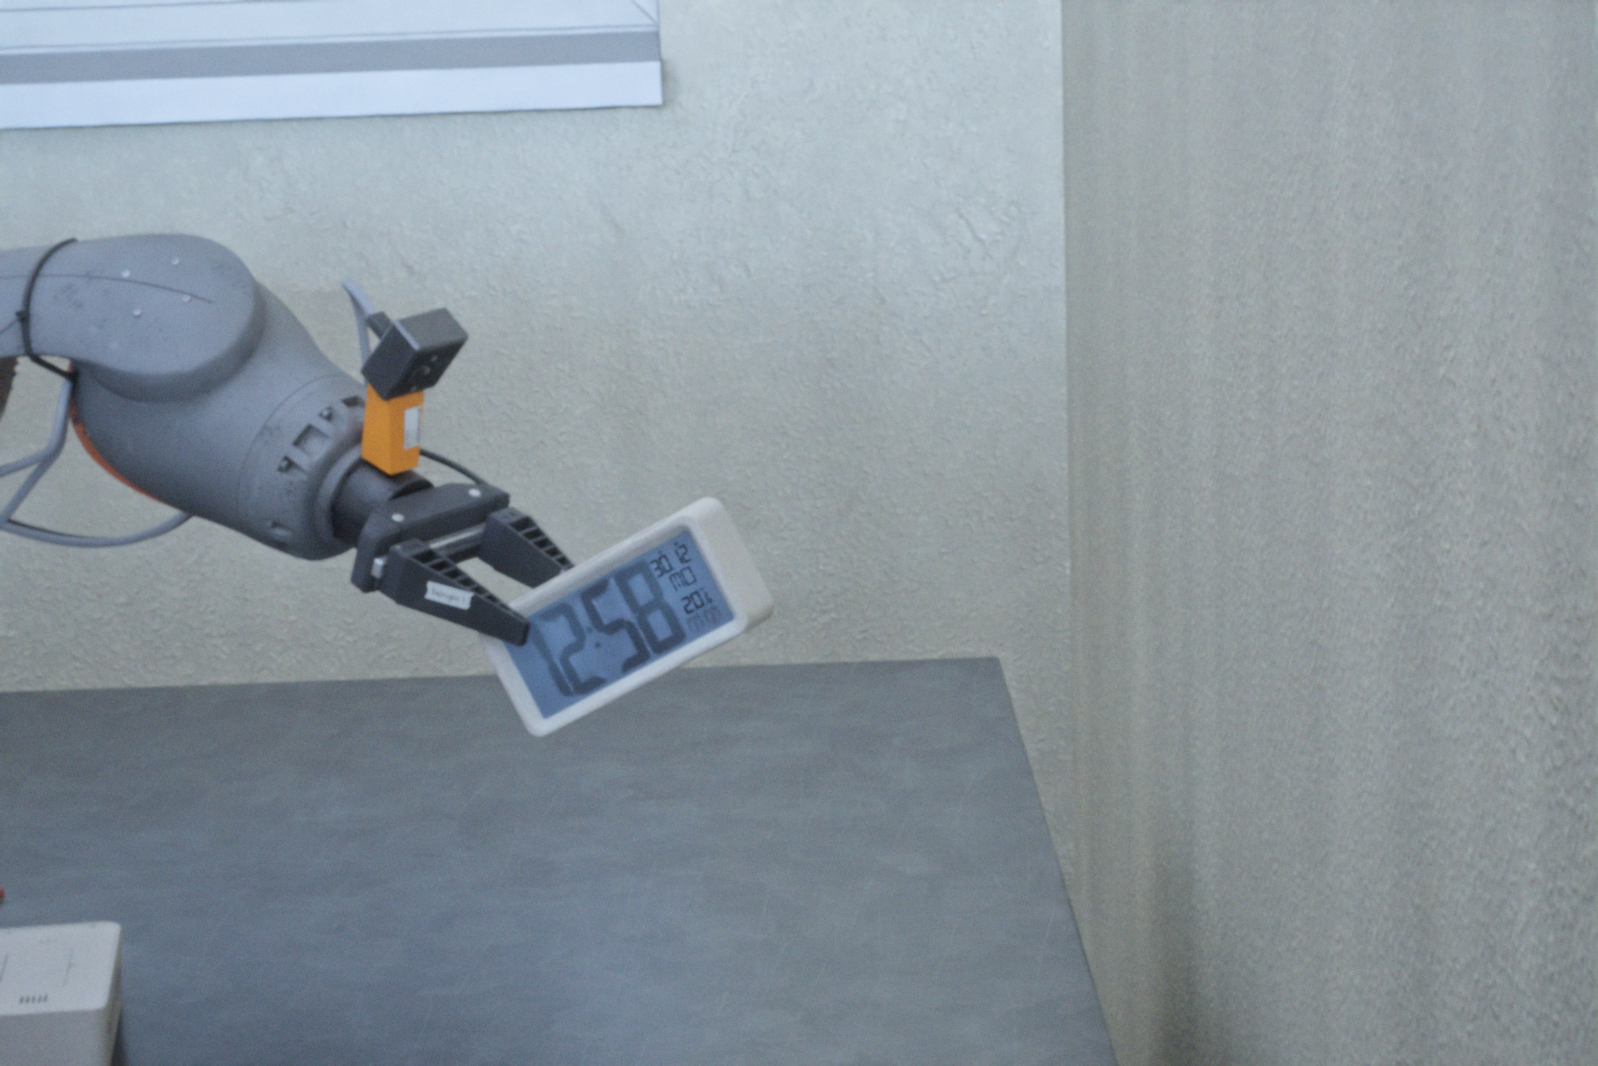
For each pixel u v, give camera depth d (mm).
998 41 3245
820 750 2569
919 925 2212
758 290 3281
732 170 3258
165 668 3328
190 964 2184
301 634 3327
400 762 2572
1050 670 3363
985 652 3357
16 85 3172
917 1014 2068
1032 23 3243
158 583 3312
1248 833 2377
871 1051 2015
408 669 3337
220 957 2194
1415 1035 1866
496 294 3272
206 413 2114
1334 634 2047
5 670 3322
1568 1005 1544
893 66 3245
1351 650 1998
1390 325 1859
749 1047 2027
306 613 3323
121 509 3297
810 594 3339
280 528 2116
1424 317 1777
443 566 2064
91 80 3182
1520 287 1579
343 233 3255
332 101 3186
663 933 2212
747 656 3348
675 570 2032
